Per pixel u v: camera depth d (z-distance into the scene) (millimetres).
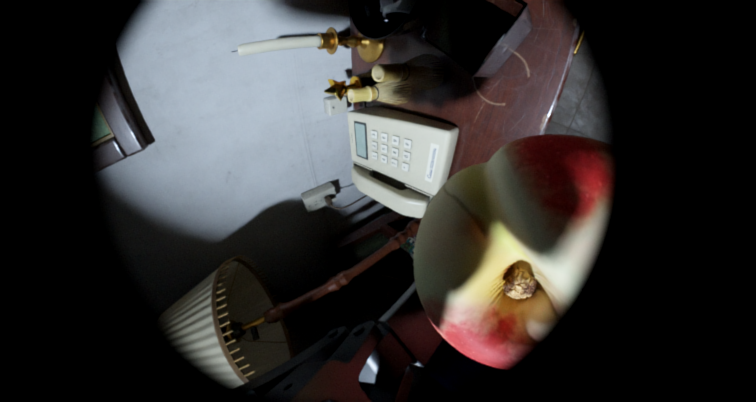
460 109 210
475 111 191
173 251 319
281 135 397
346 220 748
